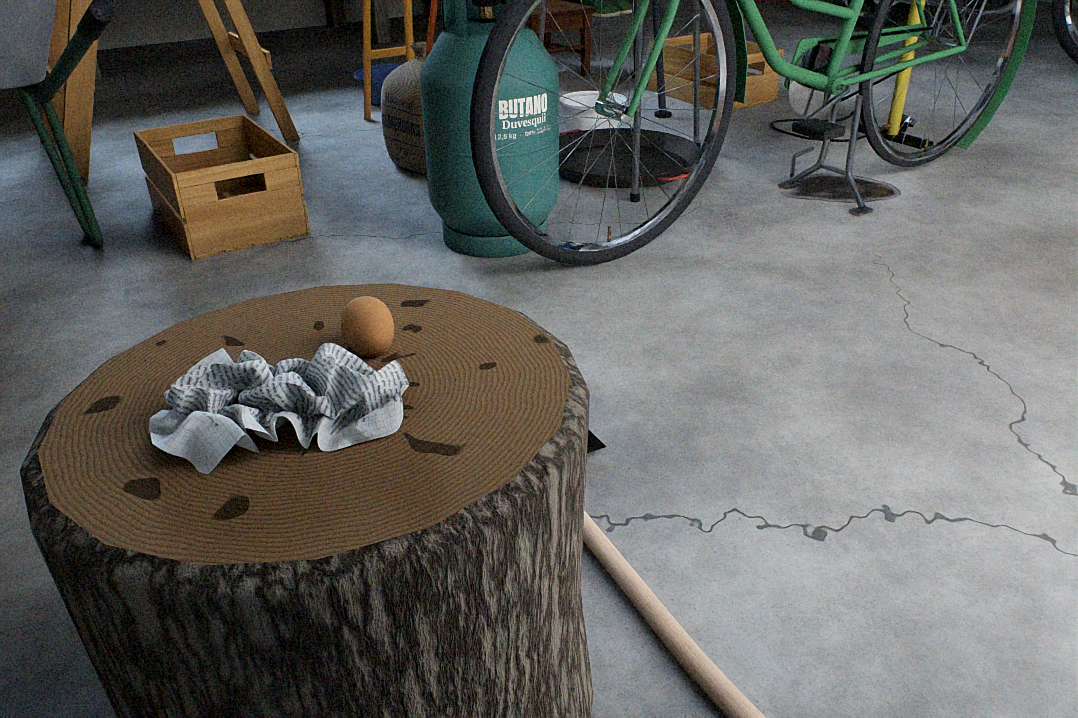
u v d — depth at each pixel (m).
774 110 2.997
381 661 0.549
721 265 1.889
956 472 1.255
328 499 0.553
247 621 0.509
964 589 1.058
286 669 0.534
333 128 2.870
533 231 1.755
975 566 1.091
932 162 2.484
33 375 1.523
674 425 1.367
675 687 0.939
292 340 0.735
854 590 1.059
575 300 1.751
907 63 2.117
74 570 0.530
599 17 4.710
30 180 2.446
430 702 0.589
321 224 2.127
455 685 0.592
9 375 1.524
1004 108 2.982
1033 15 2.356
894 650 0.979
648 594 1.018
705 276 1.841
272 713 0.556
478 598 0.569
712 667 0.926
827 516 1.176
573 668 0.746
